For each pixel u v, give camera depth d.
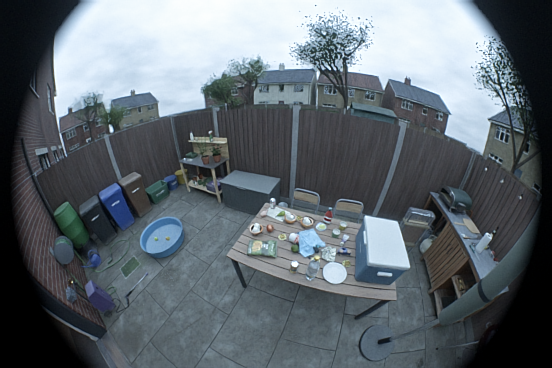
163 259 1.721
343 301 1.336
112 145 1.892
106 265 1.265
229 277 1.655
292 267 1.004
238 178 2.750
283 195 2.985
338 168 2.313
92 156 1.496
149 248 1.823
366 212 2.450
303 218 1.552
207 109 12.502
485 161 0.836
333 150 2.217
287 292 1.508
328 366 0.694
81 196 1.321
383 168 2.002
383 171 2.020
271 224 1.463
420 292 1.126
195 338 0.900
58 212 0.702
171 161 3.511
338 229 1.386
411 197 1.973
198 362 0.667
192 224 2.444
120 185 2.001
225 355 0.803
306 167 2.527
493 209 0.621
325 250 1.193
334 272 1.036
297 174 2.647
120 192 1.881
